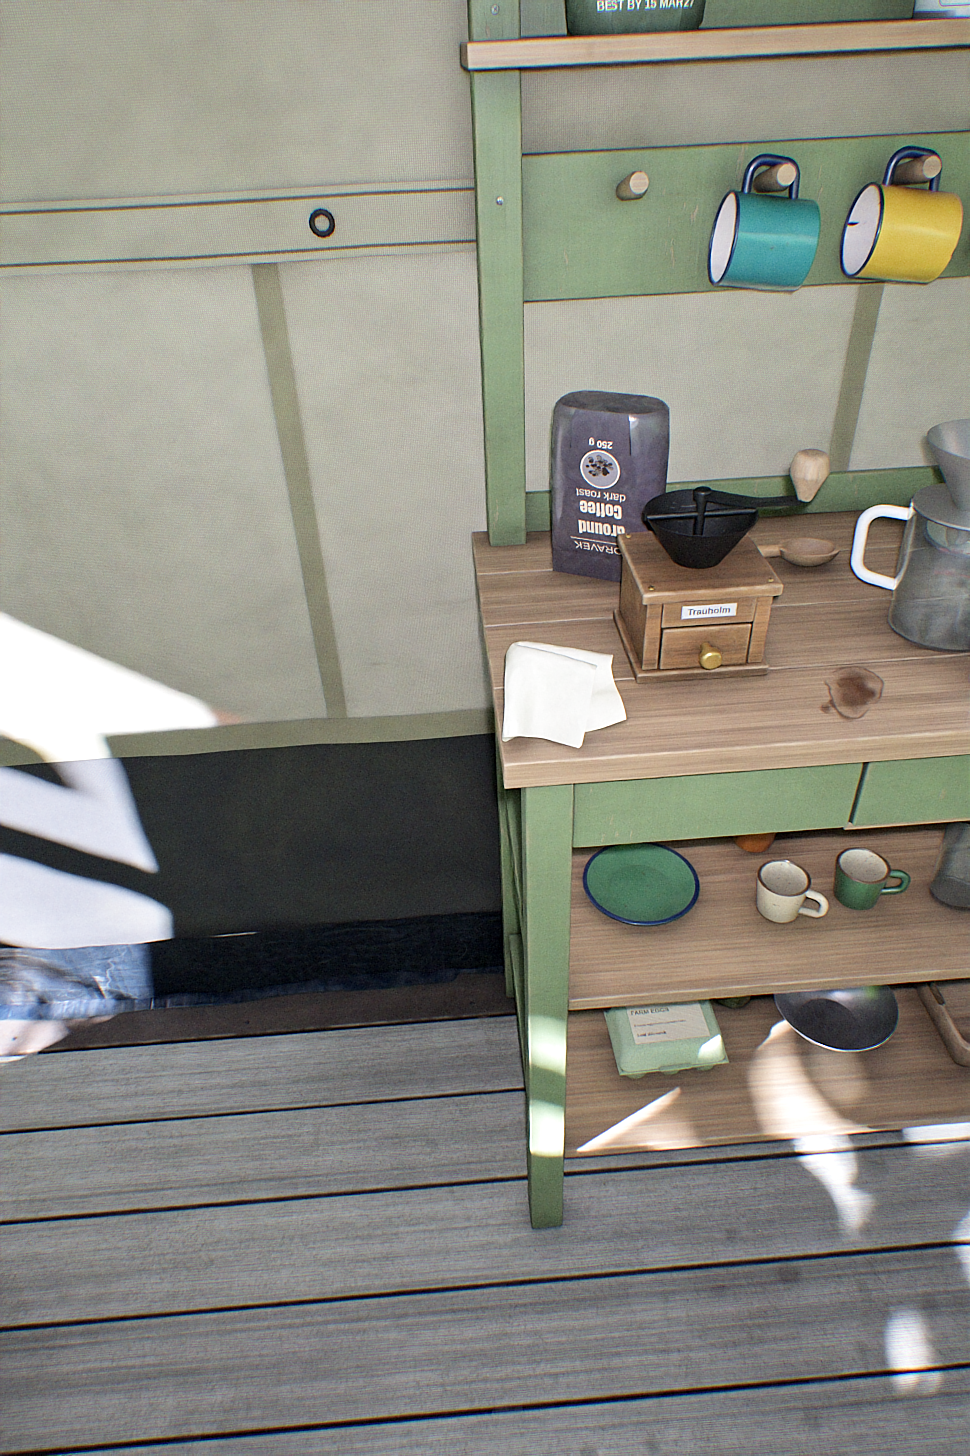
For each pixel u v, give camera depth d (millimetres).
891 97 964
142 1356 1239
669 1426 1155
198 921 1632
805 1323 1240
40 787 1435
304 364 1084
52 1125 1510
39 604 1254
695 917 1145
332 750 1428
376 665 1333
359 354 1089
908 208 905
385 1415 1176
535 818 872
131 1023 1661
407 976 1714
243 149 946
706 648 859
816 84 955
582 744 825
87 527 1194
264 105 928
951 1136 1437
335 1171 1430
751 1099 1295
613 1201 1378
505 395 1037
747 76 947
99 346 1062
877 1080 1311
